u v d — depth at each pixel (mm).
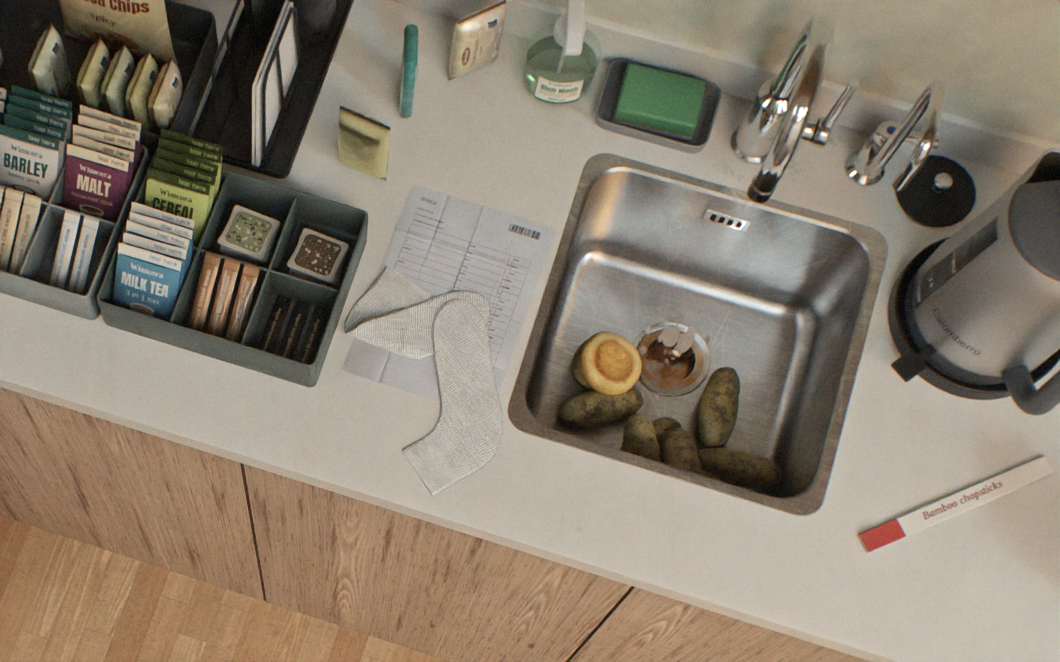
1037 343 1445
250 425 1561
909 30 1471
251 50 1674
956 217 1598
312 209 1586
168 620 2409
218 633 2402
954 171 1611
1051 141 1557
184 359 1582
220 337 1573
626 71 1618
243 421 1562
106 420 1646
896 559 1507
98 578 2430
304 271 1577
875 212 1608
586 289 1796
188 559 2192
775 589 1501
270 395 1569
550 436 1548
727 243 1700
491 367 1567
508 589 1760
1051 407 1436
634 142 1637
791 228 1630
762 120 1553
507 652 2078
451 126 1647
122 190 1571
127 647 2399
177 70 1559
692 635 1686
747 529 1518
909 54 1503
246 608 2411
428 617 2034
